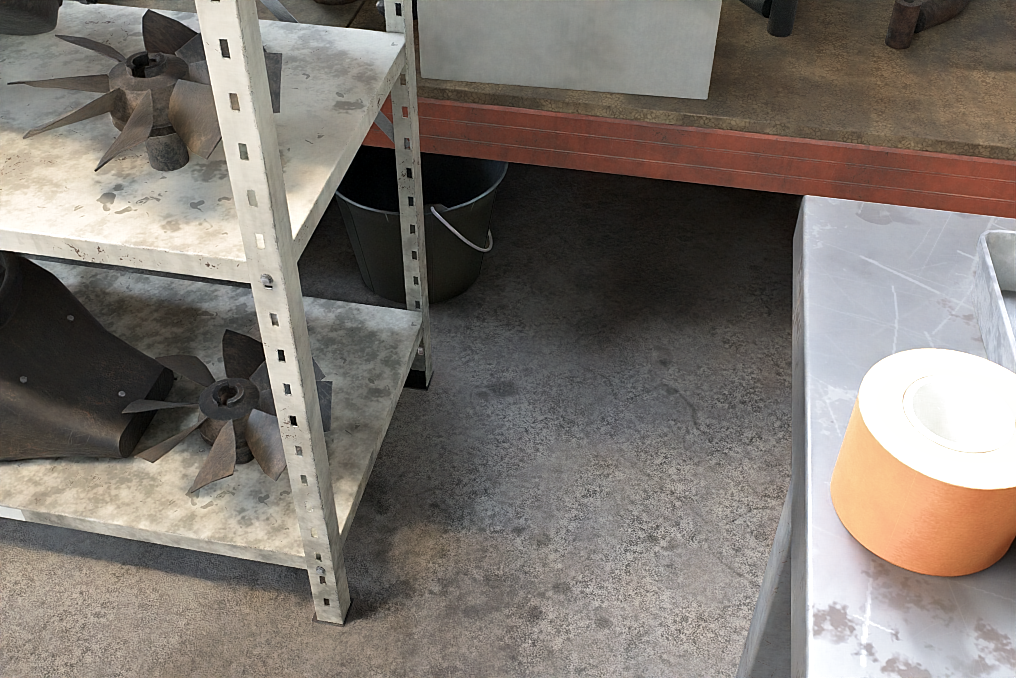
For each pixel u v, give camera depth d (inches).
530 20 64.22
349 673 56.03
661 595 59.57
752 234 83.64
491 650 57.03
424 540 62.24
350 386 63.59
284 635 57.66
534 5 63.55
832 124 64.05
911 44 71.37
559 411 69.77
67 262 80.86
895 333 24.87
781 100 66.06
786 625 35.91
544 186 88.30
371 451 59.90
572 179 89.05
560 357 73.47
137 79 43.37
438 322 76.05
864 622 19.26
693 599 59.38
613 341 74.66
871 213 28.28
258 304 43.13
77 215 44.04
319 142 48.10
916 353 20.70
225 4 34.44
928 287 26.08
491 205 74.55
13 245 43.90
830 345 24.56
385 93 52.83
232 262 42.12
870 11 74.86
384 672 56.08
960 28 73.05
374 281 77.01
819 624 19.22
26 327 57.97
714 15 62.37
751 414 69.63
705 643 57.38
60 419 57.16
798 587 20.61
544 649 57.09
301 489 50.73
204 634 57.69
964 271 26.53
